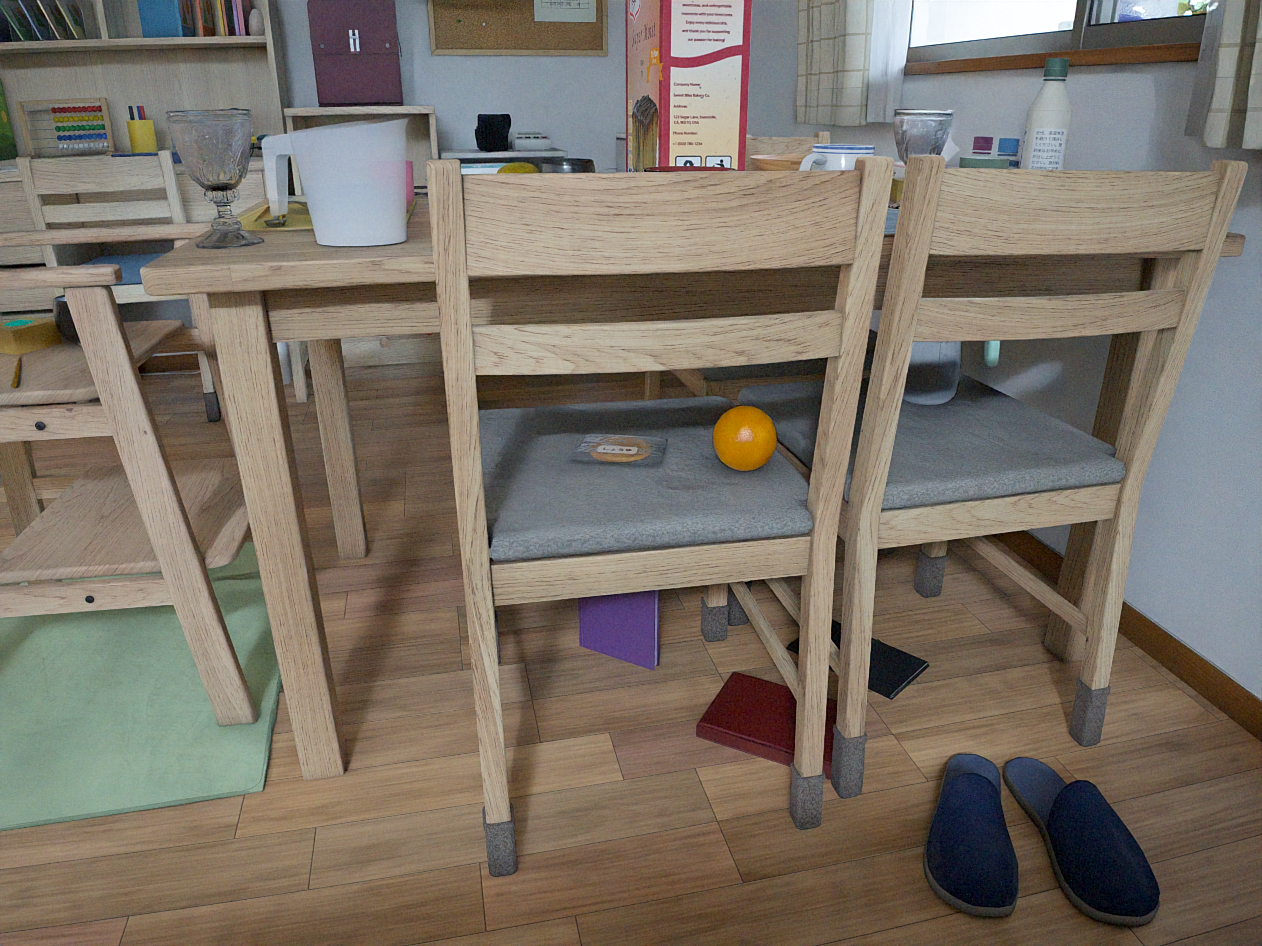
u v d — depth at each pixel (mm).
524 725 1316
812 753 1088
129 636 1517
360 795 1176
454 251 758
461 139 3044
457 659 1474
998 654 1485
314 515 1996
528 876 1052
